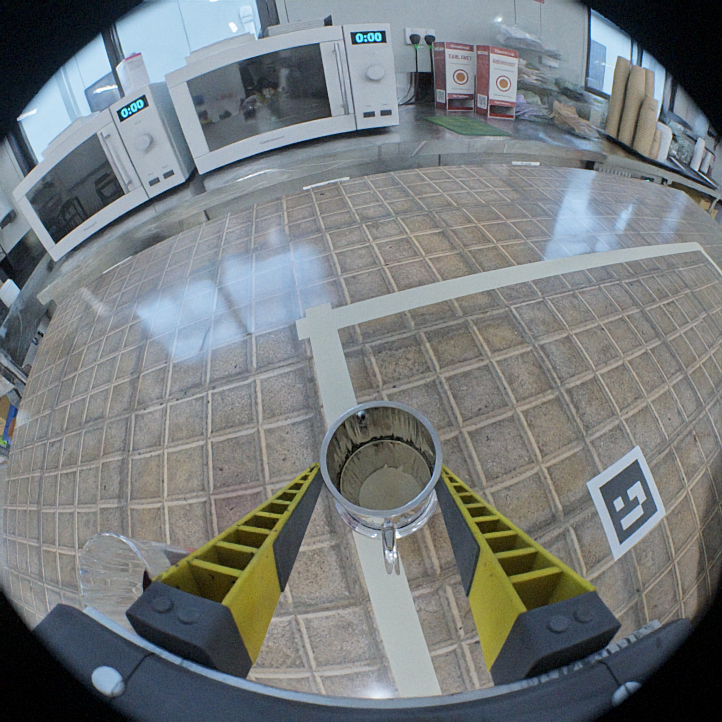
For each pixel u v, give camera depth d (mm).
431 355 241
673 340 217
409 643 130
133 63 358
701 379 185
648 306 246
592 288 266
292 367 249
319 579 159
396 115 589
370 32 383
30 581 125
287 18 502
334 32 372
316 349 256
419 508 140
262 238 368
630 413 188
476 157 634
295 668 123
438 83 735
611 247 306
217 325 288
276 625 142
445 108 792
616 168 653
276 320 281
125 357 284
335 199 406
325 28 359
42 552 151
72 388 272
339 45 404
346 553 168
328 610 147
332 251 331
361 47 417
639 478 158
